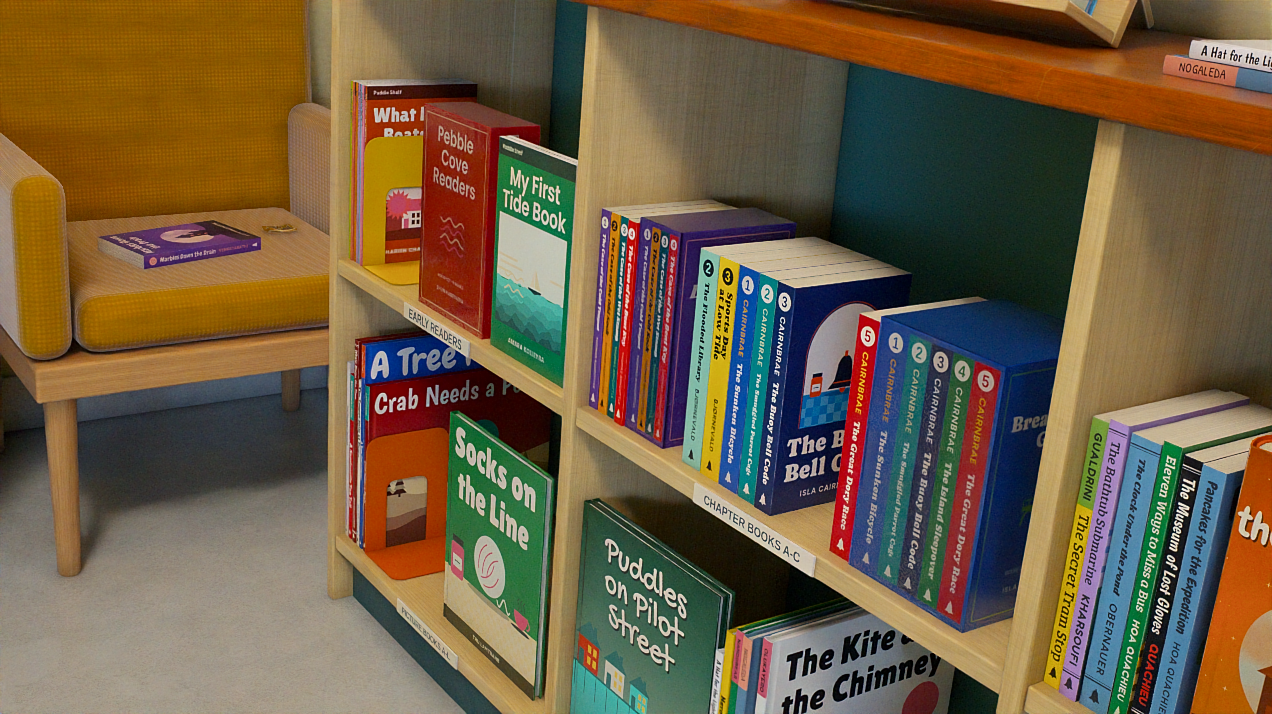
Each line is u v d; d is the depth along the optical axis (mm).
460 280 1639
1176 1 1208
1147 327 947
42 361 1937
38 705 1742
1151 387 970
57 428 1967
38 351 1914
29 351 1913
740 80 1432
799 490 1239
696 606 1335
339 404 1952
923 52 979
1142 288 931
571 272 1410
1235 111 794
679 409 1348
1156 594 916
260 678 1837
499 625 1696
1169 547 903
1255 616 856
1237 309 1000
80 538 2048
